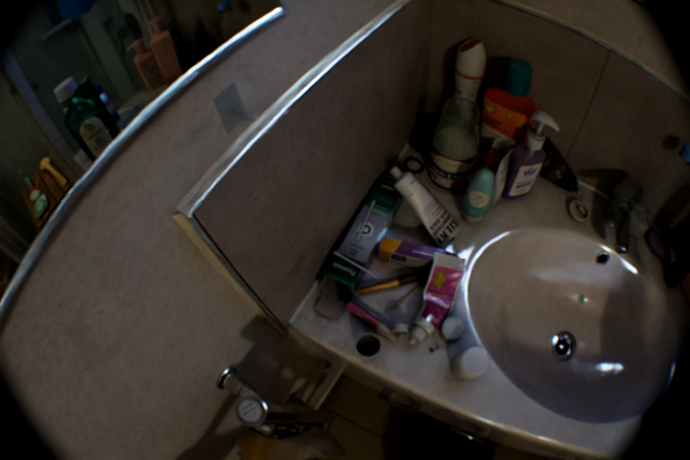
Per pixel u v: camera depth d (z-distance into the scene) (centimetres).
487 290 53.6
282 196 34.3
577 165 54.6
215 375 37.5
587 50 37.3
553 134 53.7
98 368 20.1
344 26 32.5
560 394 45.3
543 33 40.5
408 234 55.1
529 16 39.8
